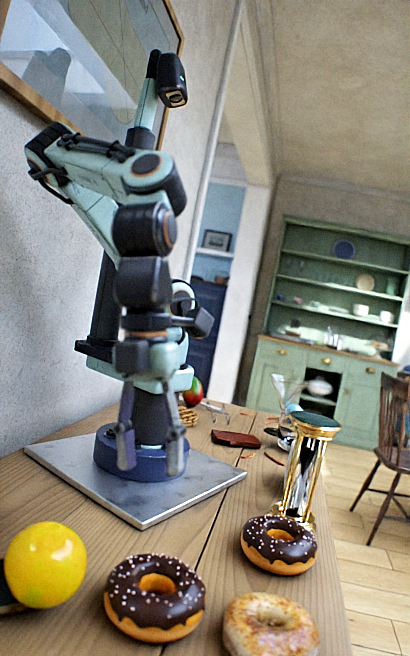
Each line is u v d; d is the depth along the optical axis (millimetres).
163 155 355
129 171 354
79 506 554
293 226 4282
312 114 2854
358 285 4174
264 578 471
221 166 4418
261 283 4407
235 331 3893
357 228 3919
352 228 3940
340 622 411
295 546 484
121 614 338
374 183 3969
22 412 708
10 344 641
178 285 662
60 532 346
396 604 1581
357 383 3820
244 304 3866
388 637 1380
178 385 672
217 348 3937
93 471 639
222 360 3928
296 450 587
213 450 887
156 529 535
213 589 435
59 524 360
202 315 420
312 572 498
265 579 469
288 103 2767
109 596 354
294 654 332
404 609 1554
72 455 680
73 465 643
